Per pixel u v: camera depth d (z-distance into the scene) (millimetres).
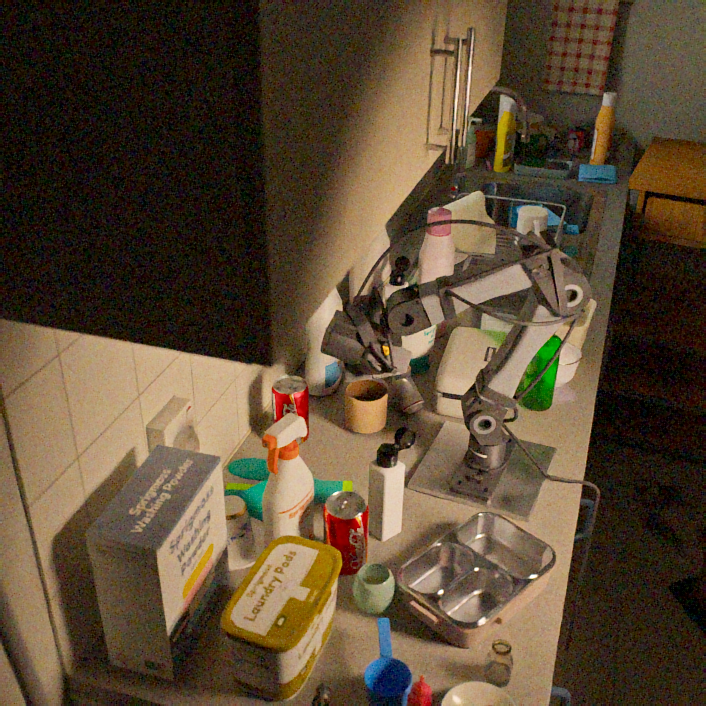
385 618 1192
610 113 2880
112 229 775
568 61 3162
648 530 2765
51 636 1114
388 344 1382
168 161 723
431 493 1482
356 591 1293
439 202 2681
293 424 1233
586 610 2473
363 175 969
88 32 688
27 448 984
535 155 3053
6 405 935
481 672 1170
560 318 1359
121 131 723
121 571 1067
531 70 3276
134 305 810
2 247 825
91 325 839
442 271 1868
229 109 682
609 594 2527
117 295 810
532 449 1584
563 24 3106
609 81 3209
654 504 2874
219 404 1485
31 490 1006
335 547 1288
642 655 2338
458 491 1471
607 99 2872
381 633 1169
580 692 2234
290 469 1255
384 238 1929
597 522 2795
